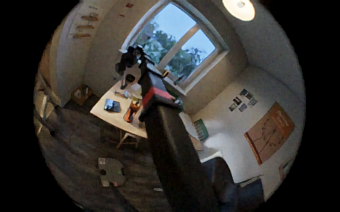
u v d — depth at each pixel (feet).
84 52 1.755
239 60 3.013
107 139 2.822
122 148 3.079
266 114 1.691
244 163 1.672
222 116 3.664
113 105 1.764
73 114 1.982
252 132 2.019
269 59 1.235
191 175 0.195
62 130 1.155
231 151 2.436
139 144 3.872
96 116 1.277
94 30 1.376
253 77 2.677
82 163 1.258
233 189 0.168
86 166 1.319
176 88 3.873
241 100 3.047
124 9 1.288
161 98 0.372
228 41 2.431
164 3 1.618
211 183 0.220
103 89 3.533
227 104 3.691
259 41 1.143
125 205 0.302
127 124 1.742
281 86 1.064
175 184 0.182
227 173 0.349
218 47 3.071
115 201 1.006
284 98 0.897
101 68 2.807
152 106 0.364
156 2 1.335
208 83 3.944
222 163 0.404
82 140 1.837
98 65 2.668
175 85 4.076
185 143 0.299
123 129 1.589
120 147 3.042
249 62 2.932
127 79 2.633
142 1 1.197
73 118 1.908
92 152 1.914
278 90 1.243
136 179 2.389
